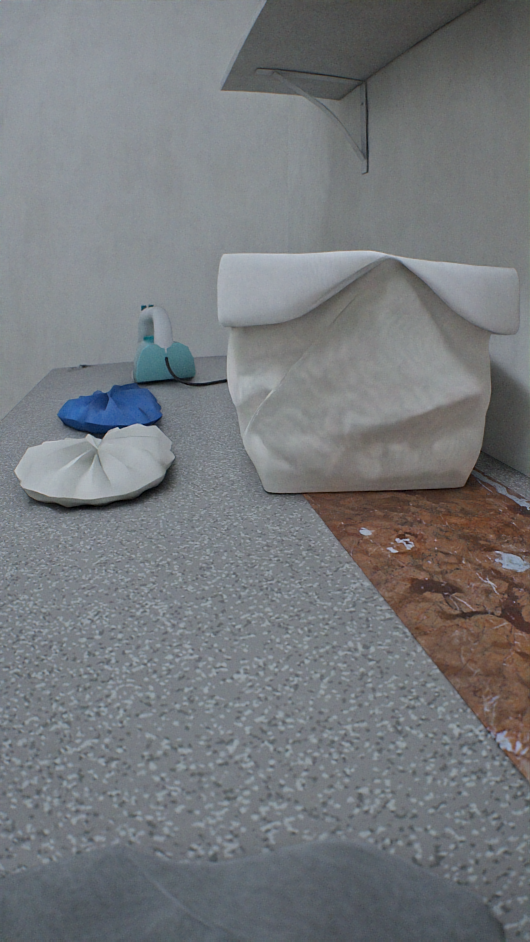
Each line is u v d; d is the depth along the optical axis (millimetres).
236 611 309
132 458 483
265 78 750
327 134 962
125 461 487
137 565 356
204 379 1030
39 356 1250
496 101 459
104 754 197
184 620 298
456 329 429
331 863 122
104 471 480
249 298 393
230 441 634
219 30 1058
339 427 445
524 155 445
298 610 310
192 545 387
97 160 1120
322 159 1010
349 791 184
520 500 462
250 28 547
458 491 484
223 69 1109
